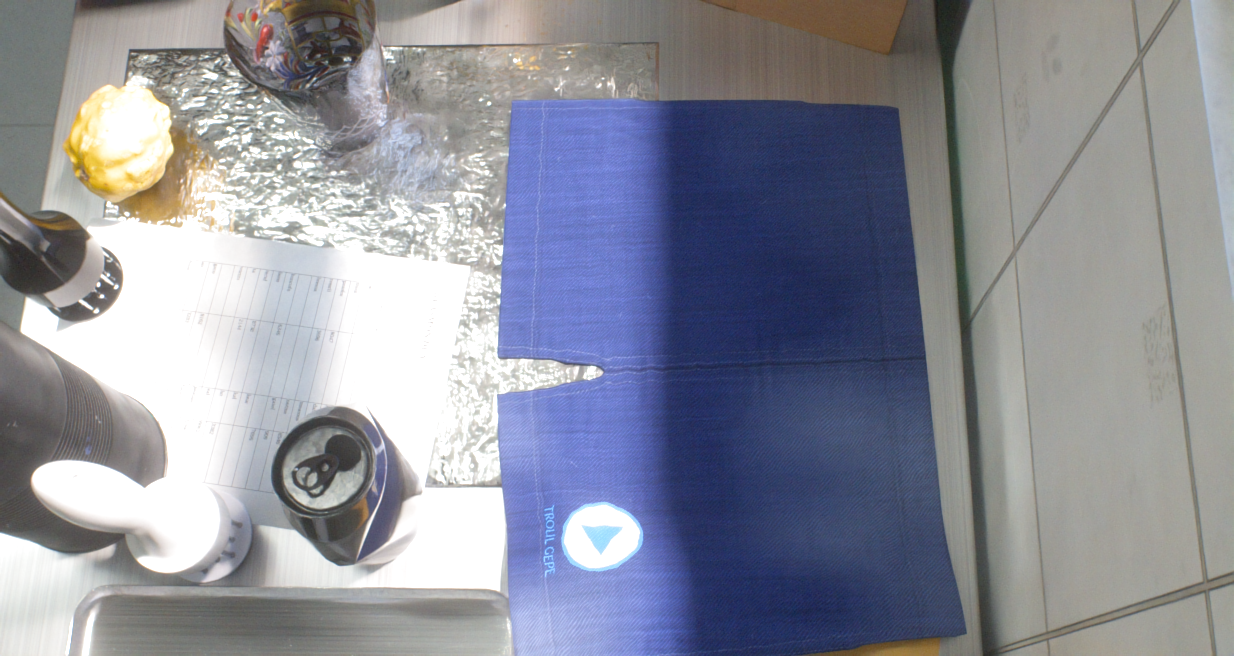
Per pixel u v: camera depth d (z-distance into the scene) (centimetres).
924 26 83.2
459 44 84.5
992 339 72.5
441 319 78.4
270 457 76.2
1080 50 55.9
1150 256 47.3
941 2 87.4
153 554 68.7
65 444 64.5
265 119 83.6
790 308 77.3
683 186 80.1
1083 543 55.5
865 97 81.8
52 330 79.7
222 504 71.1
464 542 74.1
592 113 82.1
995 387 71.7
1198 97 42.8
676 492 73.9
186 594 73.6
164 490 69.4
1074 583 56.8
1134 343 49.0
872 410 75.0
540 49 84.1
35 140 186.6
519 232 79.8
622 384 76.3
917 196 79.4
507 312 78.1
